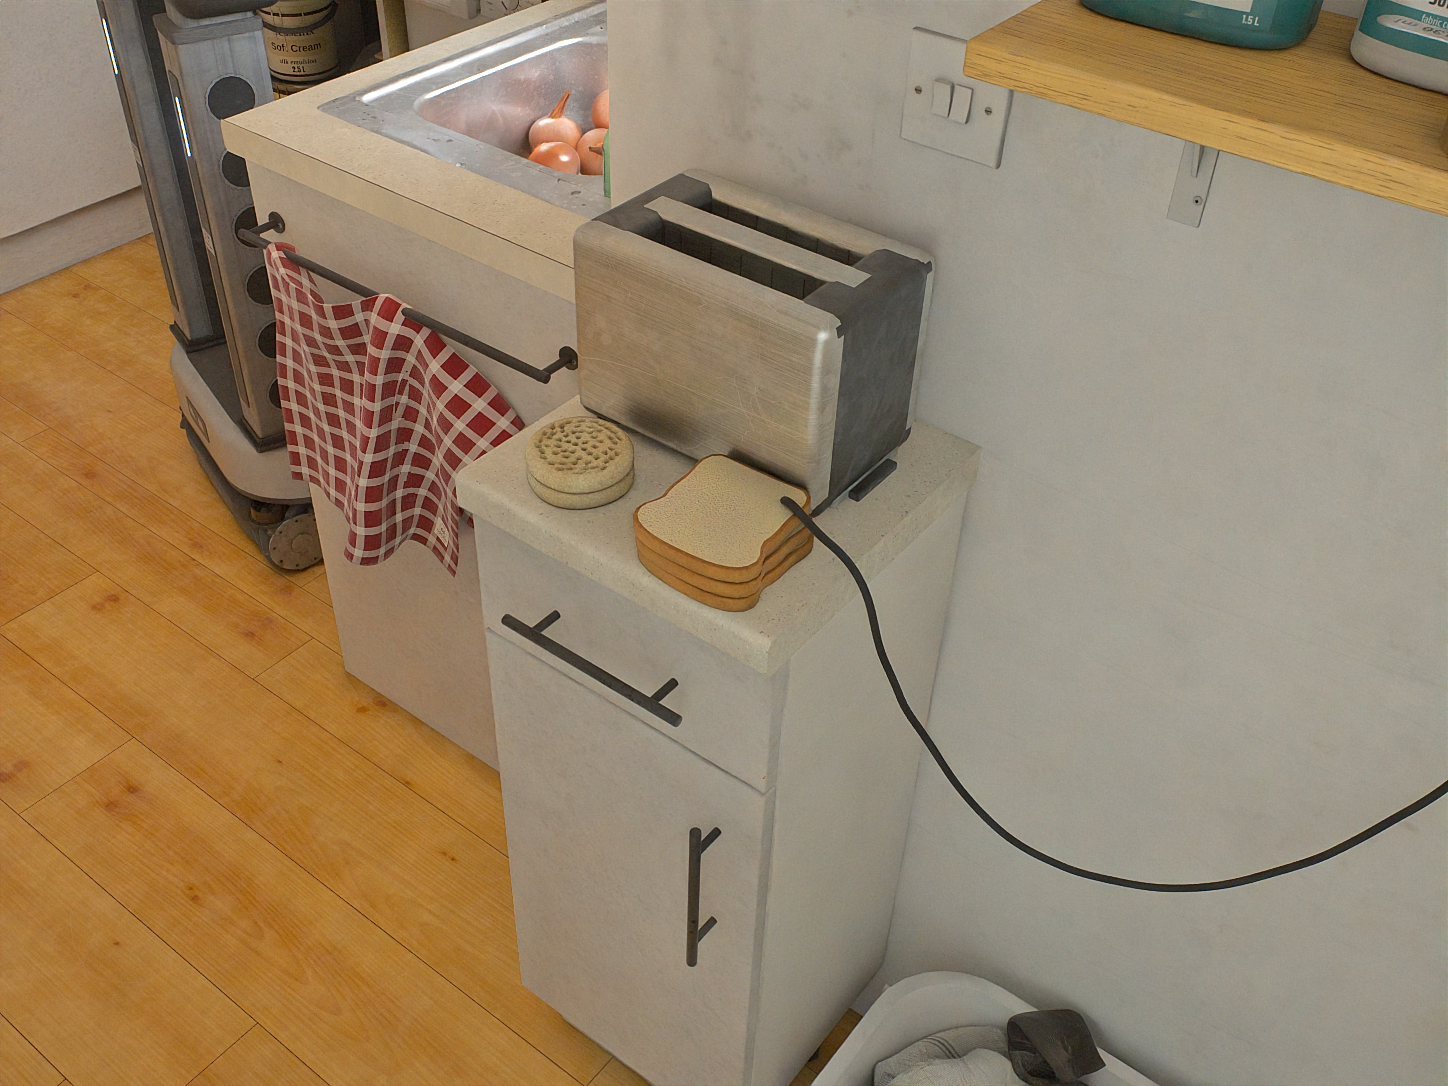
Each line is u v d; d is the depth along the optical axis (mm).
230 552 2456
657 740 1192
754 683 1066
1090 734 1301
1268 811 1216
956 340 1170
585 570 1107
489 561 1215
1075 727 1308
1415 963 1200
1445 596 1015
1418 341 936
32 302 3085
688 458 1182
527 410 1593
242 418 2290
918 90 1064
